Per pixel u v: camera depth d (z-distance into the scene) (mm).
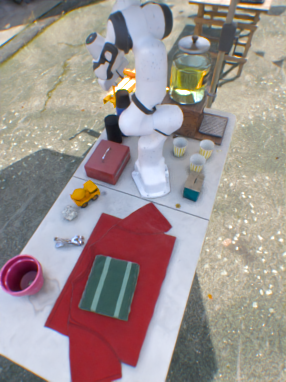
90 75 3122
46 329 909
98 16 4080
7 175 2270
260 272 1710
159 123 978
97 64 1119
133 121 962
